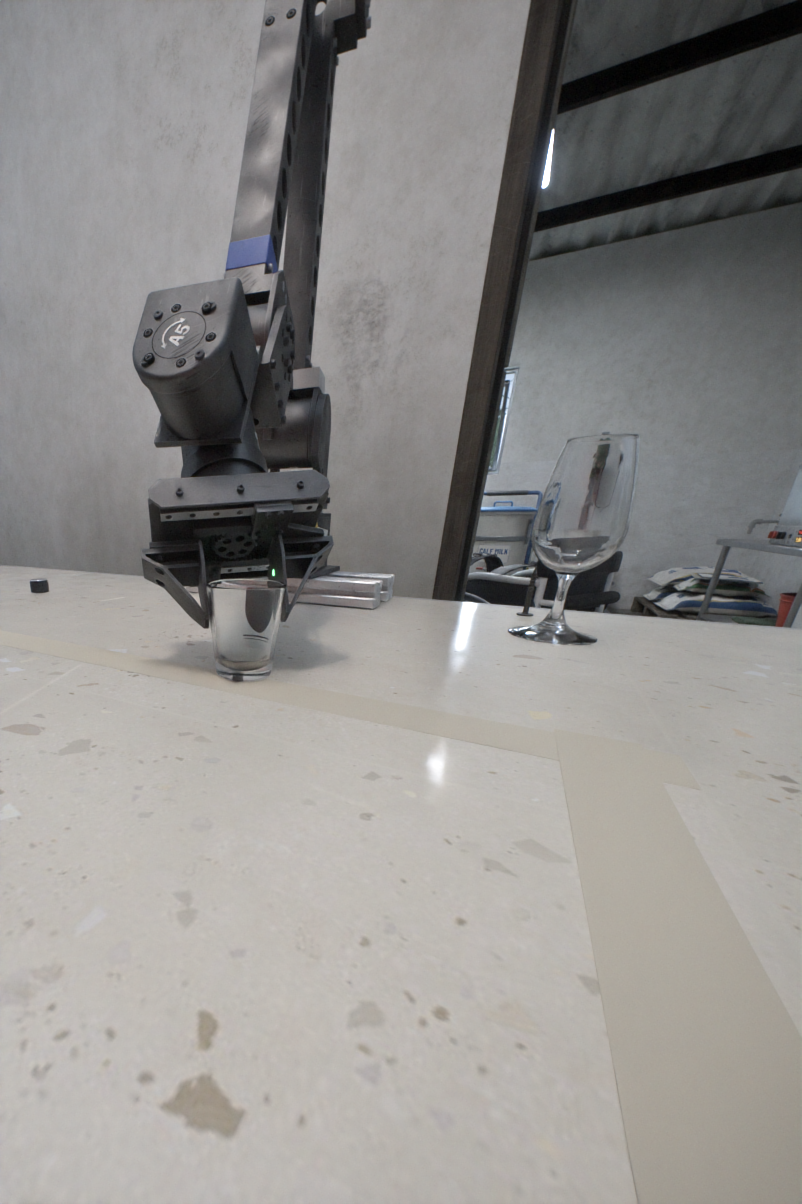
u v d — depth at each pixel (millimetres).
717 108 2765
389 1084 91
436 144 839
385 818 171
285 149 366
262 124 366
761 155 3021
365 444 1036
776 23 2287
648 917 128
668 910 130
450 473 974
